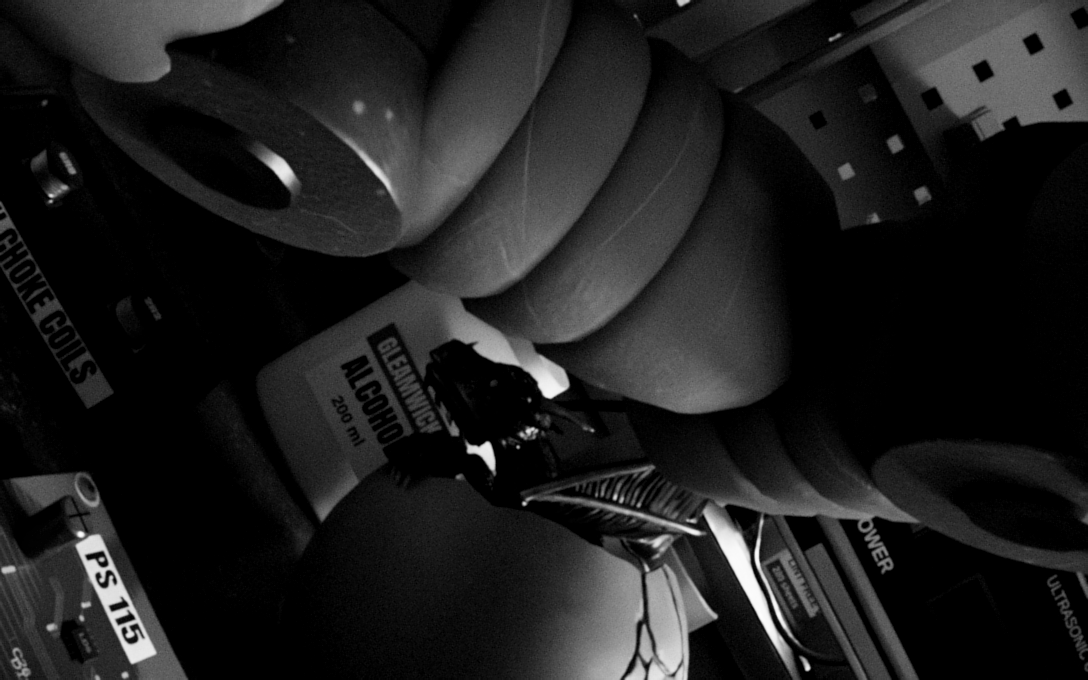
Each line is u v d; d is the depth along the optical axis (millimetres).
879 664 748
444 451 272
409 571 218
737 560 820
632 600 225
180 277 318
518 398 245
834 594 746
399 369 311
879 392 51
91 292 251
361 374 313
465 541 219
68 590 178
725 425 59
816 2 711
